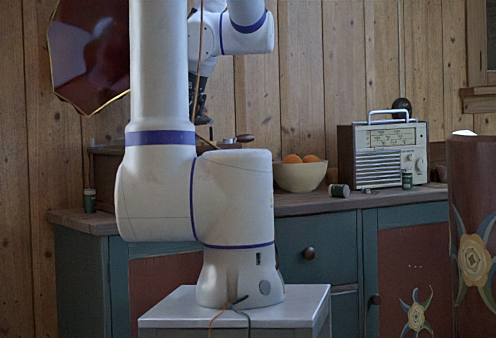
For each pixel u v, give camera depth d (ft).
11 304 10.076
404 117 12.167
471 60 12.693
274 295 7.225
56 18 9.972
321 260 10.042
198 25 8.935
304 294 7.566
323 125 11.743
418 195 10.512
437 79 12.511
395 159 11.062
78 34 9.953
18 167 10.065
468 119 12.765
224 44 9.060
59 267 10.067
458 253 8.044
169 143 7.248
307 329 6.743
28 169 10.145
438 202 10.715
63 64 9.851
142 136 7.258
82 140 10.394
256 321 6.803
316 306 7.122
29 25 10.079
